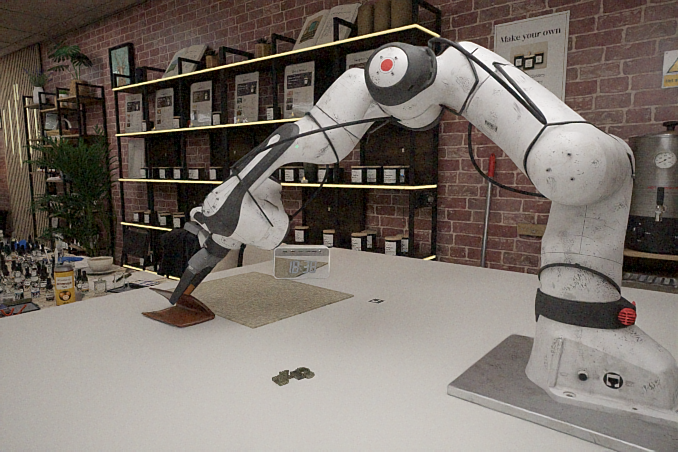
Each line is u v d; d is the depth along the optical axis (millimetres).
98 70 4301
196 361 853
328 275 1477
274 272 1444
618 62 1797
